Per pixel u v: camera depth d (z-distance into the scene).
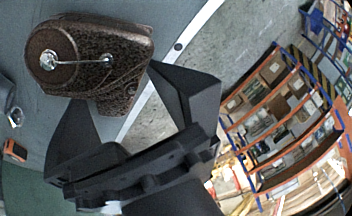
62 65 0.059
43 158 0.211
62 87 0.069
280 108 1.241
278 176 1.228
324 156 0.553
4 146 0.079
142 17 0.086
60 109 0.126
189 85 0.060
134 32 0.064
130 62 0.077
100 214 0.415
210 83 0.058
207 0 0.085
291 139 2.176
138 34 0.065
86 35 0.052
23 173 0.236
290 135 2.223
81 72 0.068
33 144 0.153
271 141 2.642
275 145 2.520
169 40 0.112
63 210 0.296
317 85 0.735
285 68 1.149
